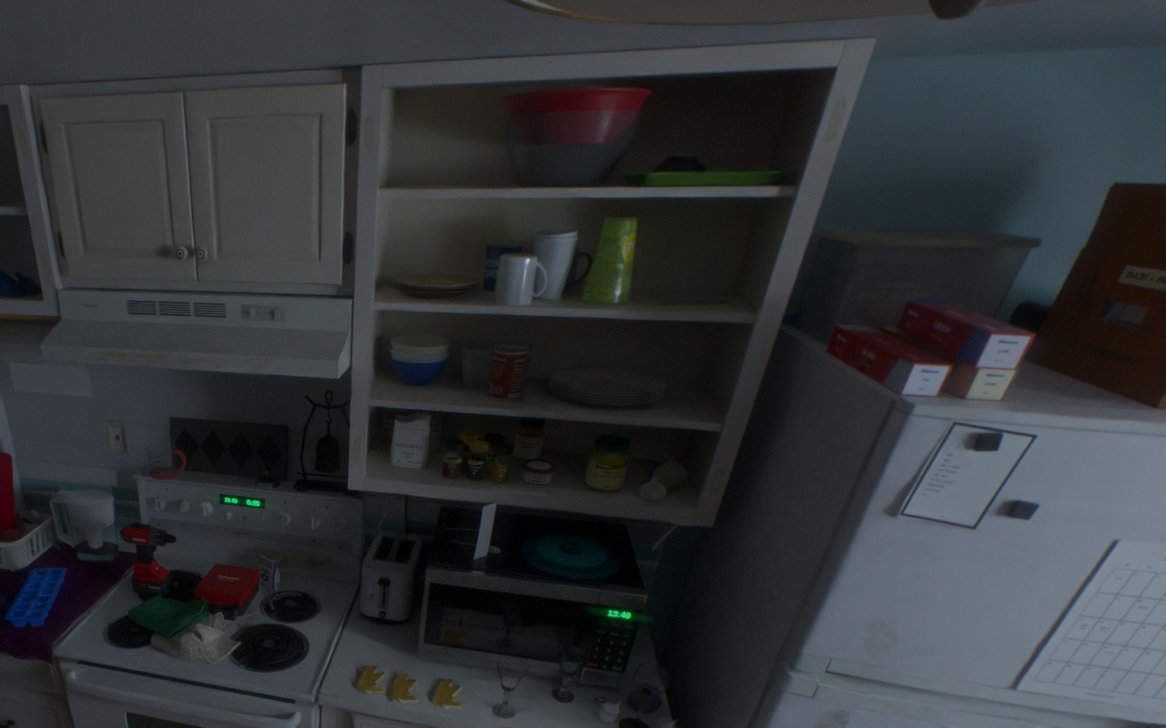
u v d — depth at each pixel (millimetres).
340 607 2110
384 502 2125
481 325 1800
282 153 1457
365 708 1742
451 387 1761
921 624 1159
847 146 1432
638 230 1602
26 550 2319
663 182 1321
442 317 1817
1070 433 970
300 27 990
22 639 1979
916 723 1241
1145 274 1047
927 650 1175
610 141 1380
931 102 1365
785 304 1329
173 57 1227
